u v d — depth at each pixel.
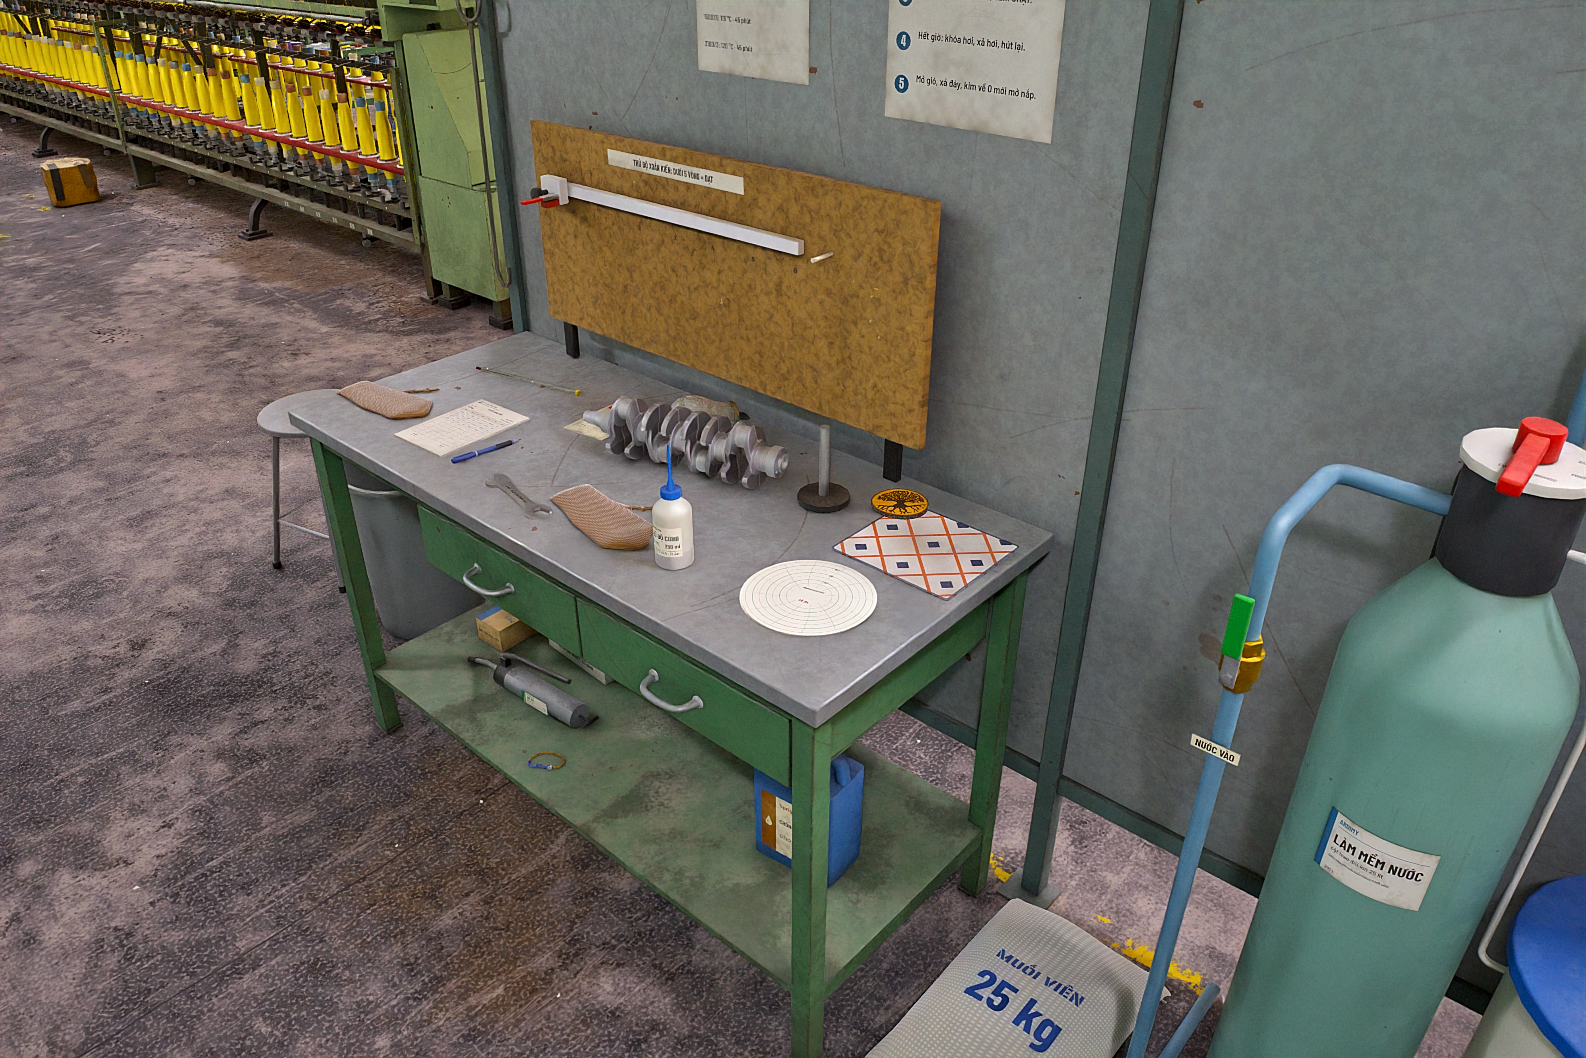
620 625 1.746
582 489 1.943
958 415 1.915
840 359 1.956
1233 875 1.879
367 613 2.486
